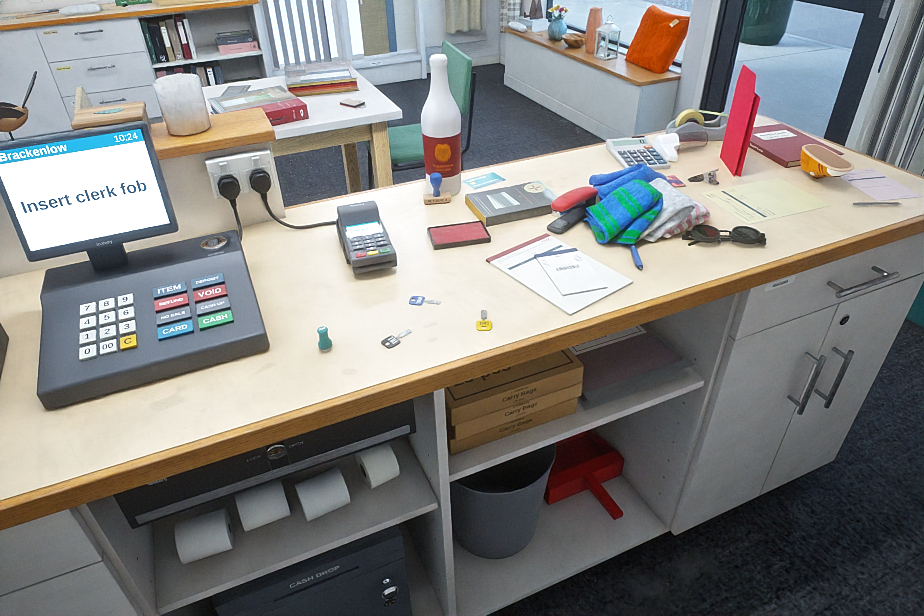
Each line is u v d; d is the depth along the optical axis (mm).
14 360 895
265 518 1038
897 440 1893
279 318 964
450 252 1116
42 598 803
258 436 780
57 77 3983
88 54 3987
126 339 853
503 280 1036
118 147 876
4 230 1046
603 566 1580
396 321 949
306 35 4781
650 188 1117
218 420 786
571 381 1122
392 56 5186
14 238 1059
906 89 2386
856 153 1443
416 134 2873
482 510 1334
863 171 1357
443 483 1057
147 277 945
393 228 1196
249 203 1198
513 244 1133
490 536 1403
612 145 1471
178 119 1084
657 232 1118
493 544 1426
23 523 729
